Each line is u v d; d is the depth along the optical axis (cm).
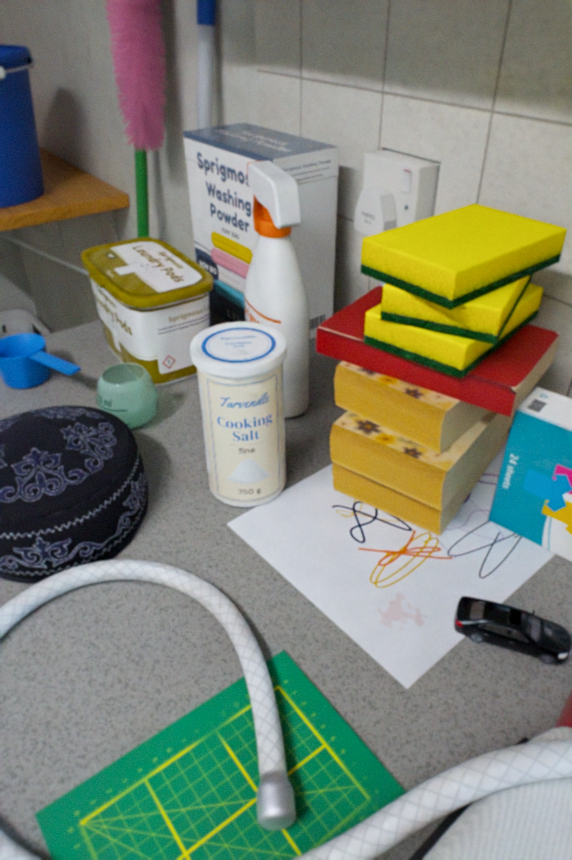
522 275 48.1
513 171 59.3
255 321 64.5
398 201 68.6
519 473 51.2
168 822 35.8
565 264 58.4
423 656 44.8
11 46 128.7
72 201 132.0
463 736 40.1
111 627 46.9
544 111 54.9
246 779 37.7
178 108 106.8
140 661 44.6
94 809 36.4
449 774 29.7
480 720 41.0
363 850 30.2
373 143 72.5
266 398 51.3
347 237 82.0
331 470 61.6
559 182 56.0
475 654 44.9
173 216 122.9
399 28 64.0
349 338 52.9
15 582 50.4
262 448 53.9
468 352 46.2
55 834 35.4
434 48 61.6
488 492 58.9
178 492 59.1
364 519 56.0
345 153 76.8
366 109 71.5
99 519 50.9
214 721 40.7
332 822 35.8
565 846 27.2
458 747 39.5
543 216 58.5
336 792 37.1
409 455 50.4
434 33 61.0
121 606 48.5
